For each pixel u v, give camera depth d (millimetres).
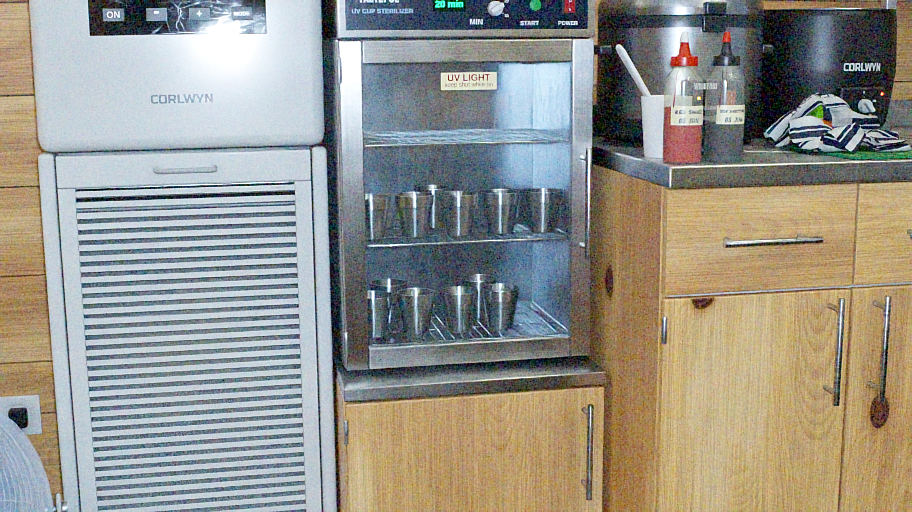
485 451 2067
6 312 2289
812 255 1861
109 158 1976
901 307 1912
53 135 1951
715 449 1888
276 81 2010
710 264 1827
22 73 2216
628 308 1985
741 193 1816
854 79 2161
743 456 1900
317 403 2128
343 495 2094
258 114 2014
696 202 1804
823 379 1905
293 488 2149
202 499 2176
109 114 1963
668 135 1807
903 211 1881
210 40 1975
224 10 1970
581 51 2032
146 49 1957
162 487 2098
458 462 2060
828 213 1853
